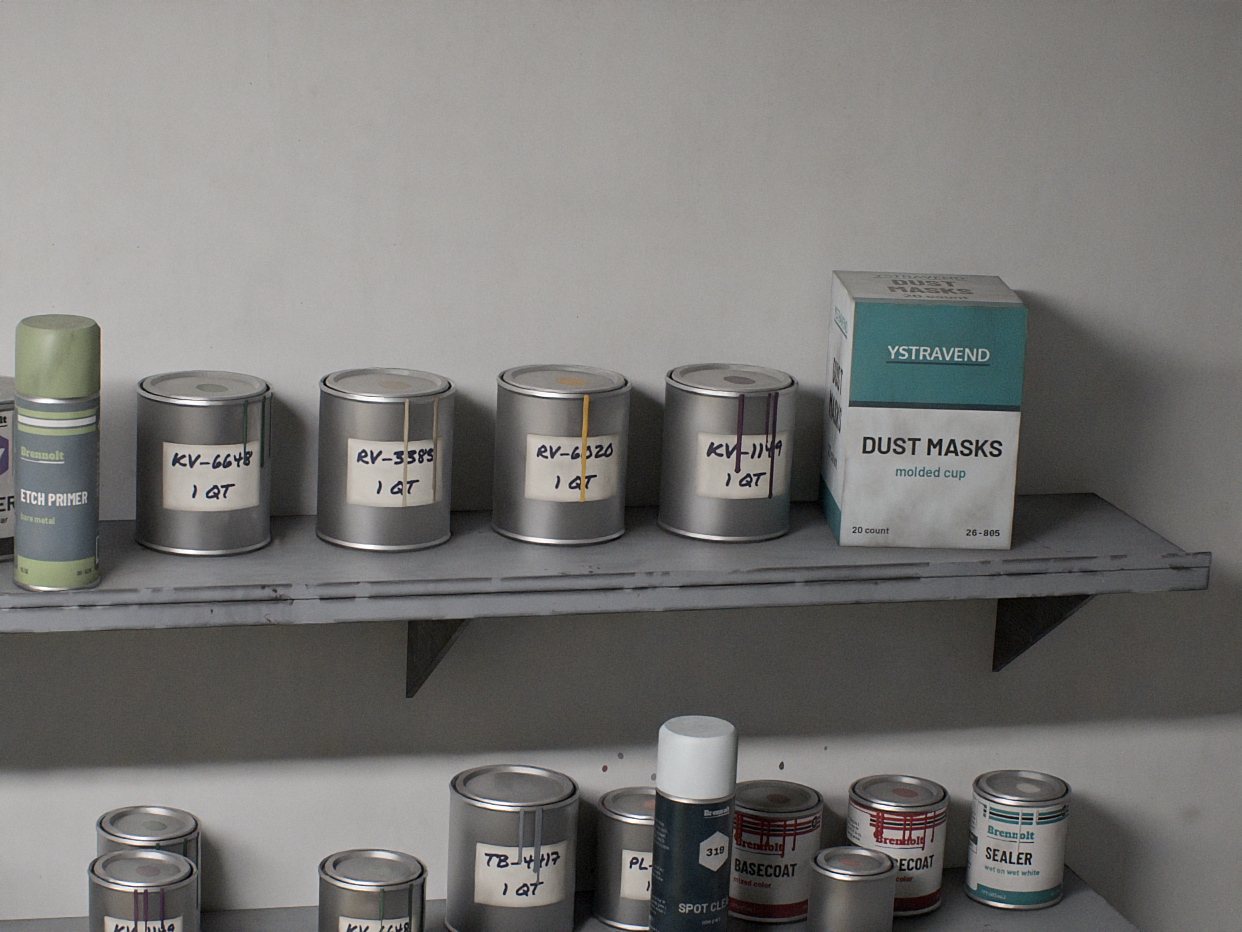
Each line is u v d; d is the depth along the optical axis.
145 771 2.824
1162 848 3.106
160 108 2.691
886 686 2.988
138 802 2.829
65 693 2.789
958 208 2.895
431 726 2.883
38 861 2.818
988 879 2.951
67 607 2.523
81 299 2.712
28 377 2.518
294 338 2.768
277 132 2.722
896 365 2.751
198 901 2.785
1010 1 2.862
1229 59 2.930
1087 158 2.916
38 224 2.688
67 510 2.539
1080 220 2.929
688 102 2.808
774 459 2.774
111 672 2.795
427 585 2.594
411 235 2.773
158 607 2.541
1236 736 3.098
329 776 2.869
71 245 2.699
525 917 2.813
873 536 2.784
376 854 2.736
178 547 2.665
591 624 2.899
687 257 2.841
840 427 2.793
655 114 2.803
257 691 2.833
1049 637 3.020
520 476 2.741
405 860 2.725
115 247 2.709
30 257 2.692
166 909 2.649
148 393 2.653
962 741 3.022
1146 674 3.056
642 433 2.869
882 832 2.907
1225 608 3.062
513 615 2.619
